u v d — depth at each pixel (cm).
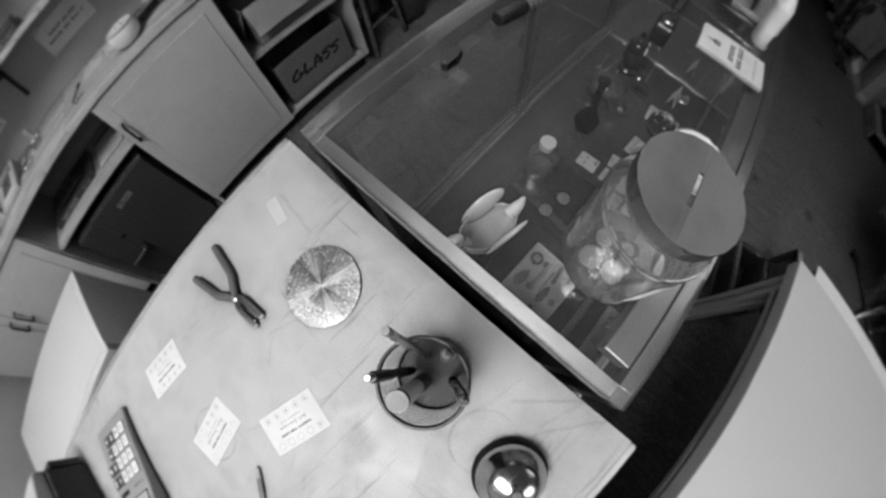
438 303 38.5
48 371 54.7
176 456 34.5
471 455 33.6
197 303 40.5
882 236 117.0
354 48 157.9
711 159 19.1
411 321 38.2
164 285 41.7
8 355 64.9
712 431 33.5
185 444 35.0
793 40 167.0
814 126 142.5
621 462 31.8
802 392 30.9
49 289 79.2
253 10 97.8
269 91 126.8
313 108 161.5
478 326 37.5
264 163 45.6
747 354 38.5
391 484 33.1
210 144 119.0
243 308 39.3
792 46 164.6
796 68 157.4
